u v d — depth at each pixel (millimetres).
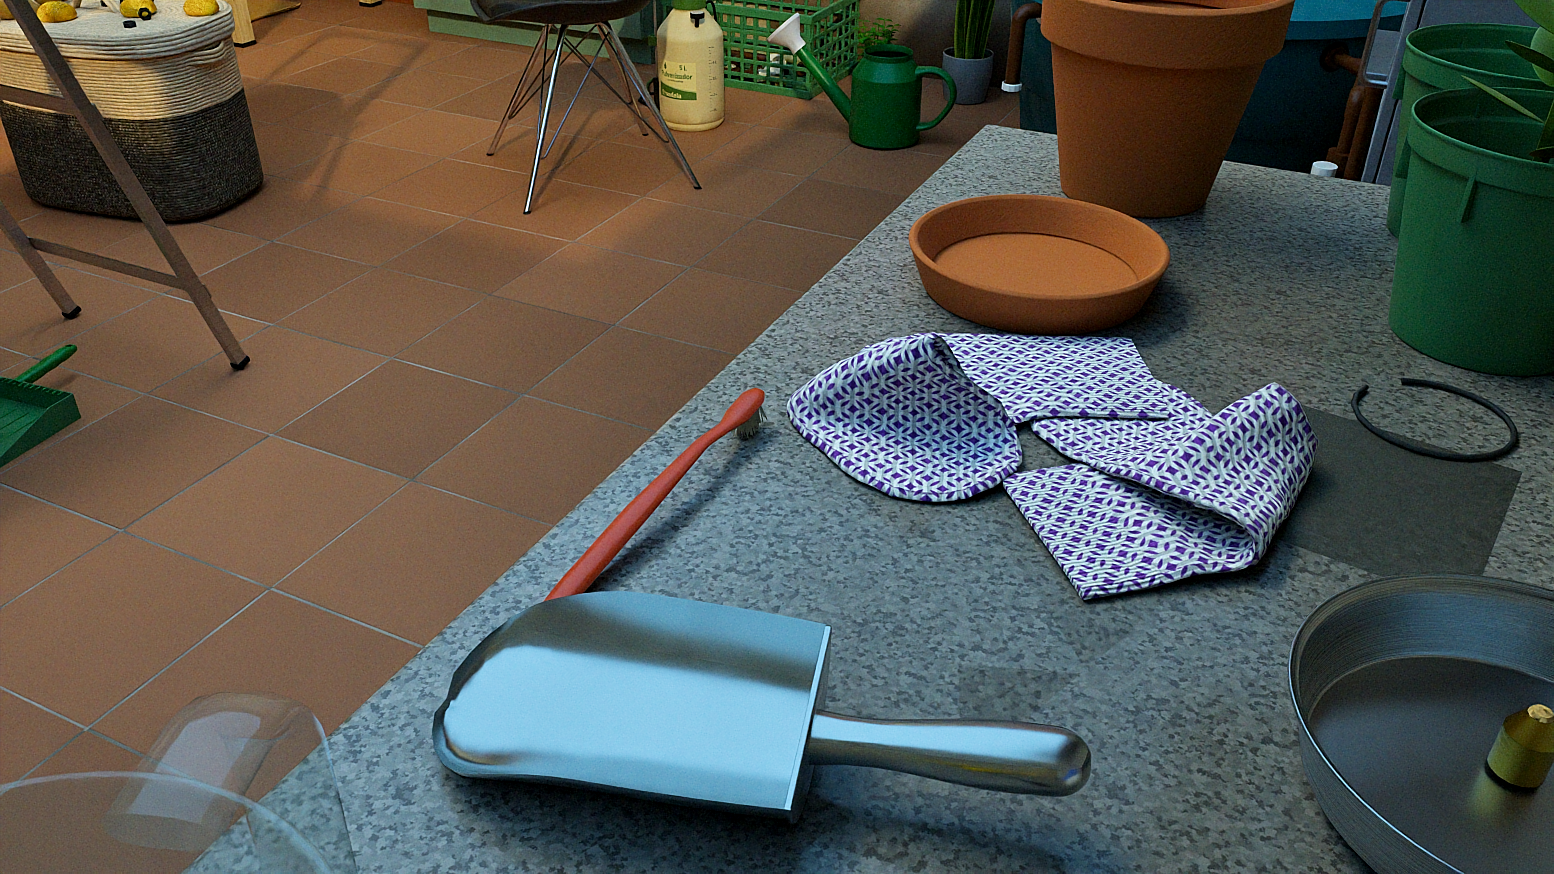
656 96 3456
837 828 396
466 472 1985
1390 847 355
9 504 1904
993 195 779
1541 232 594
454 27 4208
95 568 1773
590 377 2246
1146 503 532
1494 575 507
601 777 405
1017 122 3474
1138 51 744
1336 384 638
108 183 2784
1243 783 413
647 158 3212
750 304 2499
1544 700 430
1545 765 389
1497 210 599
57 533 1843
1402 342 678
